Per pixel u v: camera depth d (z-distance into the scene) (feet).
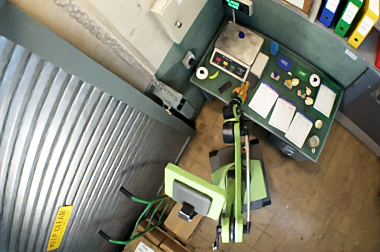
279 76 5.283
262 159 7.019
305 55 5.110
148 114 4.506
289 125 5.139
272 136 6.118
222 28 5.859
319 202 6.768
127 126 4.214
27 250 2.722
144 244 6.419
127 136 4.416
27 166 2.296
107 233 5.660
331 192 6.696
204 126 8.111
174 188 3.022
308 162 7.081
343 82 4.746
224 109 4.062
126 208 6.110
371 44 2.457
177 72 5.244
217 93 5.653
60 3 1.721
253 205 6.613
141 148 5.183
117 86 3.230
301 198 6.967
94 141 3.493
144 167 5.882
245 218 7.344
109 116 3.539
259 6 4.593
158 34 3.849
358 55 2.517
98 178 4.073
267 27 5.200
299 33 4.484
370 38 2.468
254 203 6.615
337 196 6.606
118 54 3.228
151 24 3.528
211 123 8.068
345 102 5.341
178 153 7.860
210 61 5.675
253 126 7.715
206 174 7.869
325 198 6.727
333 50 4.042
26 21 1.429
